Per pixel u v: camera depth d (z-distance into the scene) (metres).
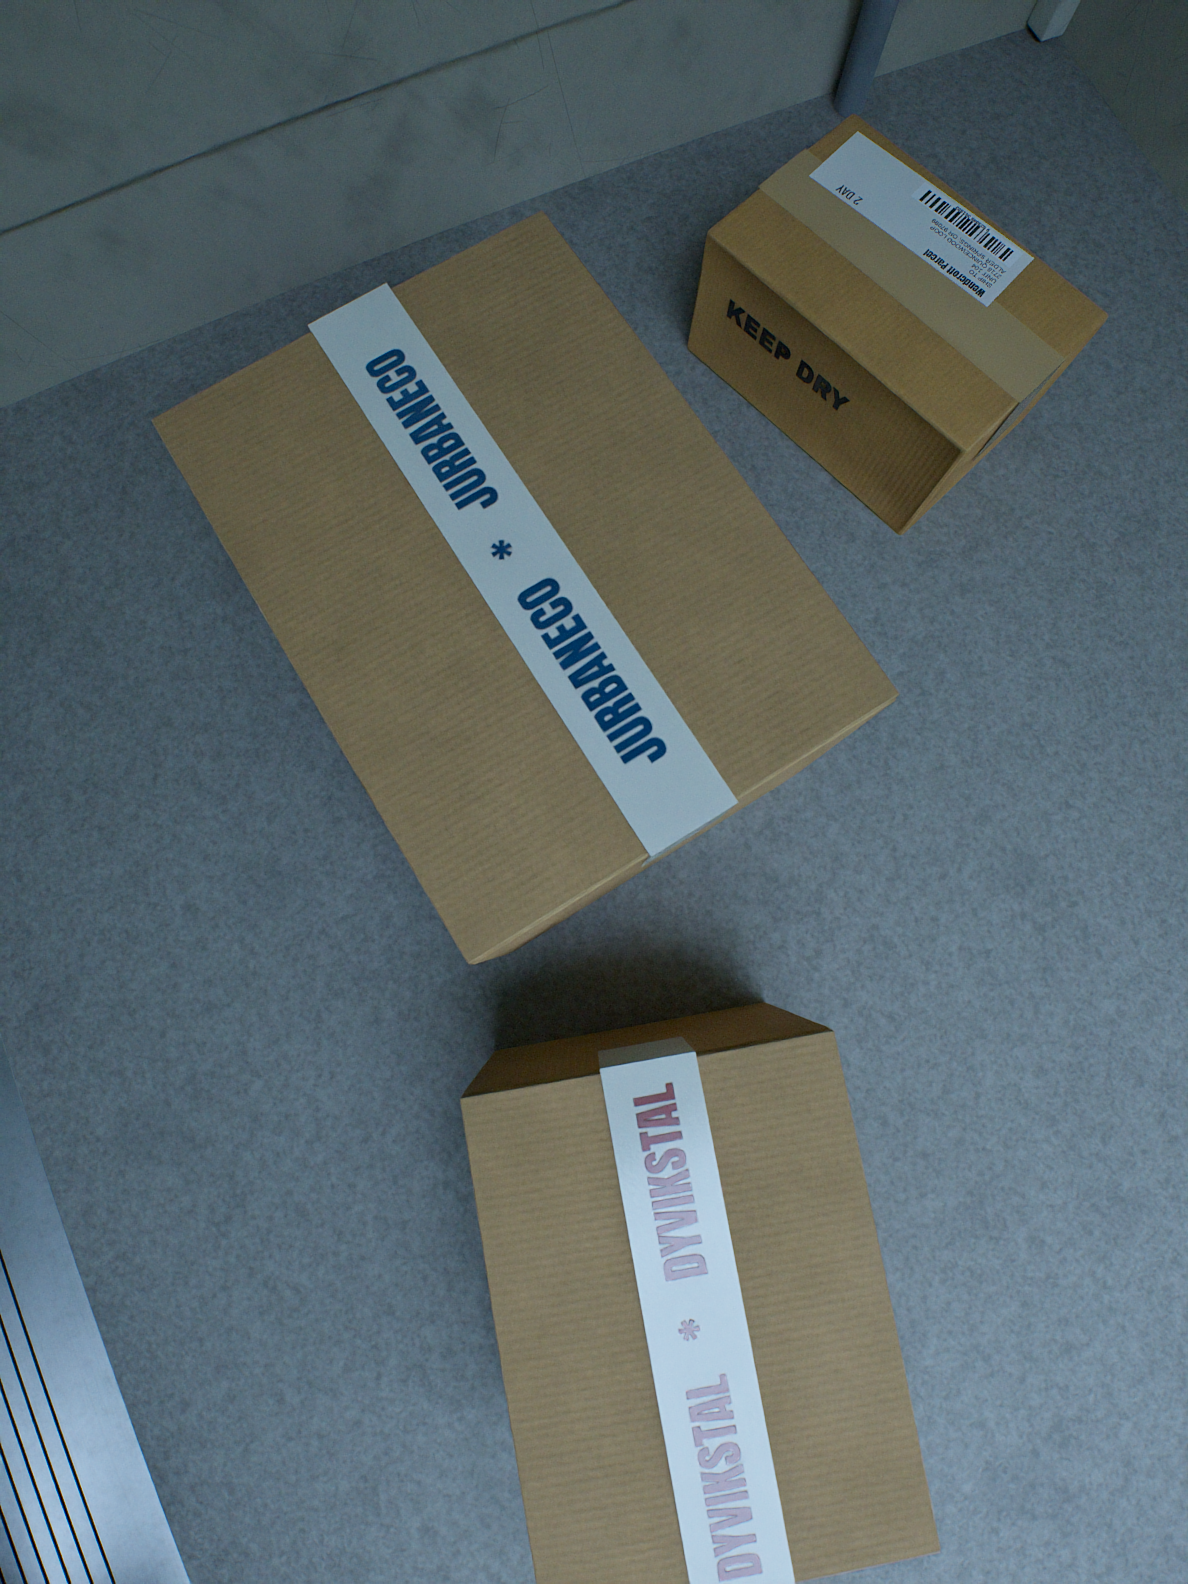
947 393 0.441
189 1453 0.442
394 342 0.364
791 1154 0.342
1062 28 0.596
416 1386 0.448
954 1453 0.438
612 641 0.338
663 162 0.588
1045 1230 0.459
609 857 0.324
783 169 0.468
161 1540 0.433
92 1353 0.451
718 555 0.346
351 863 0.500
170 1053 0.481
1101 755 0.507
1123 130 0.592
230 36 0.411
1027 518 0.536
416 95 0.484
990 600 0.526
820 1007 0.482
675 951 0.489
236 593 0.532
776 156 0.588
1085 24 0.584
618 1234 0.337
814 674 0.337
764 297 0.467
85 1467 0.437
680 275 0.571
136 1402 0.447
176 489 0.545
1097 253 0.572
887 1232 0.460
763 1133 0.343
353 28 0.432
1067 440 0.546
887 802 0.503
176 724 0.516
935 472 0.467
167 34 0.399
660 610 0.342
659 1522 0.317
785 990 0.484
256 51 0.423
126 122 0.428
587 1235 0.337
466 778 0.330
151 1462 0.441
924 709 0.513
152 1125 0.474
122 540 0.539
